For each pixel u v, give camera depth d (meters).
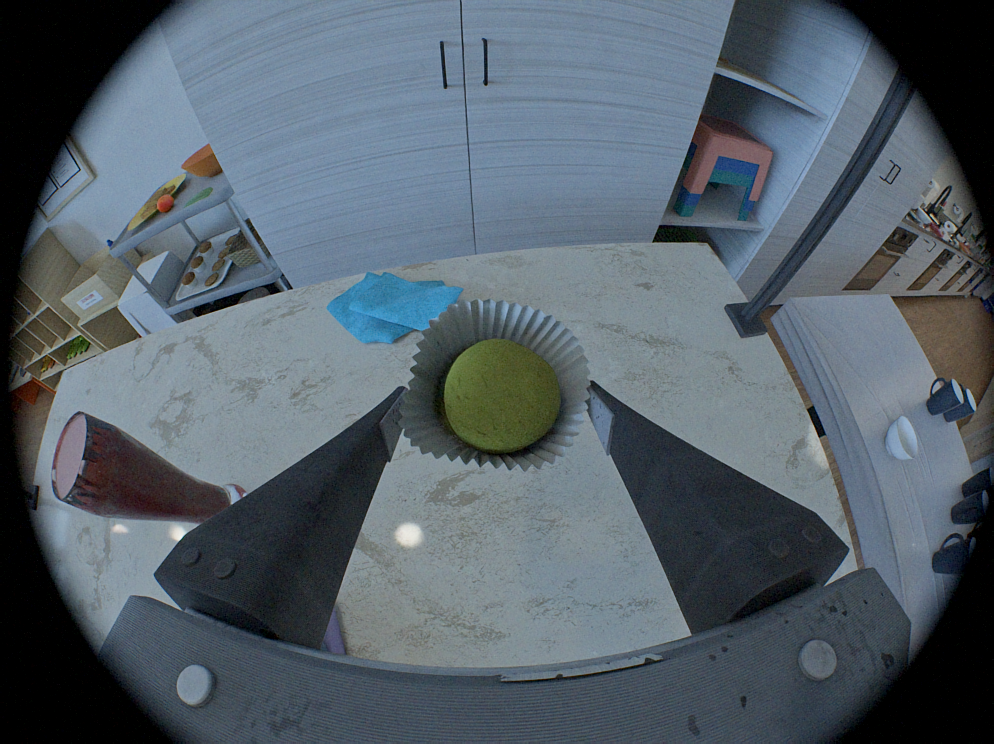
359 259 0.890
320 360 0.396
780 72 0.643
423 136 0.619
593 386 0.131
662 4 0.371
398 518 0.307
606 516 0.311
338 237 0.804
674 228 1.450
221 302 1.248
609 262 0.489
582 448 0.347
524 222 0.894
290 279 0.880
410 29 0.401
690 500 0.061
